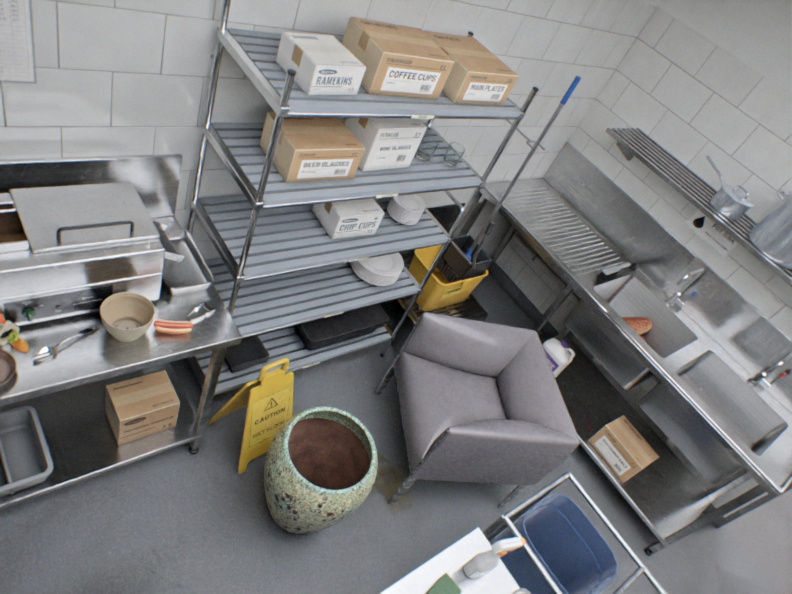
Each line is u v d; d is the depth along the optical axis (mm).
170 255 1976
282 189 1963
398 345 3495
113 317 1865
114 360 1790
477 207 3638
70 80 1731
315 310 2657
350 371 3291
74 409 2373
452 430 2334
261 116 2232
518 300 4369
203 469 2575
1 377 1618
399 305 3409
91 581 2126
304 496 2098
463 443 2400
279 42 1920
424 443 2586
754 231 2798
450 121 2923
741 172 3031
